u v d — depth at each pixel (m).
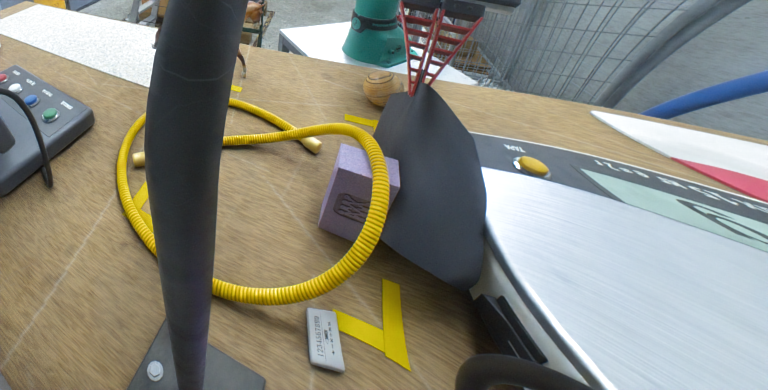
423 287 0.190
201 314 0.073
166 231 0.057
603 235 0.155
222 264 0.245
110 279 0.240
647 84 0.729
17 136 0.388
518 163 0.230
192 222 0.054
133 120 0.454
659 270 0.144
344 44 0.847
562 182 0.209
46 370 0.171
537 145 0.246
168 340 0.187
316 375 0.155
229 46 0.051
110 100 0.508
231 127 0.419
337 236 0.251
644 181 0.206
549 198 0.176
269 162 0.351
